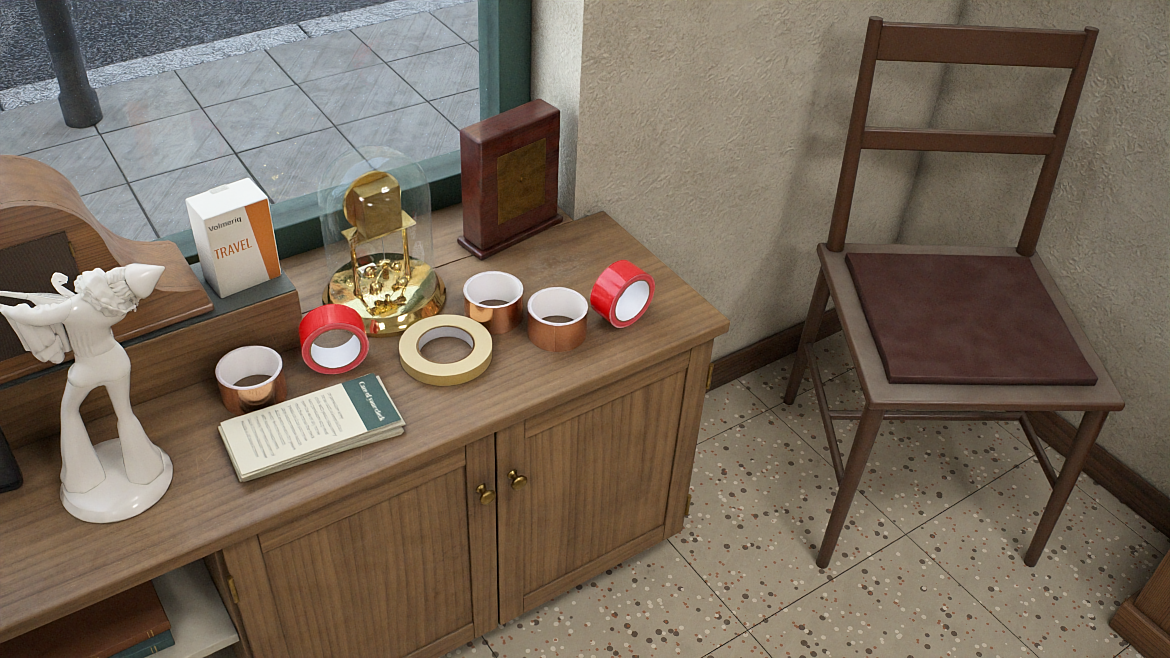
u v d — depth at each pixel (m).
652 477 1.731
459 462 1.414
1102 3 1.769
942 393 1.659
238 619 1.373
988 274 1.879
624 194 1.784
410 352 1.455
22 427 1.300
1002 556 1.967
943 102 2.137
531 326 1.491
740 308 2.182
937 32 1.719
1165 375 1.909
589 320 1.553
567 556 1.724
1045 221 2.024
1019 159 2.026
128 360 1.172
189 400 1.392
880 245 1.963
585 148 1.671
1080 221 1.956
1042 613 1.870
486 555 1.579
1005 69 1.983
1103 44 1.794
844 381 2.323
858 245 1.960
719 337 2.200
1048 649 1.813
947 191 2.209
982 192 2.131
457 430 1.372
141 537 1.218
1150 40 1.719
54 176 1.241
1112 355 1.994
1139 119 1.785
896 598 1.886
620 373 1.485
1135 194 1.840
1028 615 1.866
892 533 2.000
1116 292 1.941
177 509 1.252
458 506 1.478
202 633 1.402
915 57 1.742
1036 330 1.763
